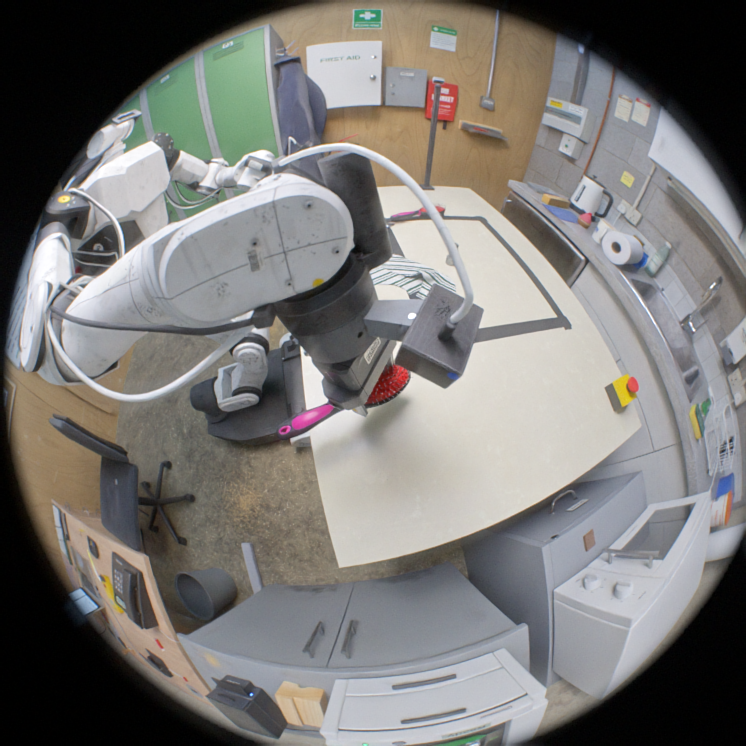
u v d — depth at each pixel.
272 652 0.256
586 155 0.596
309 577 0.850
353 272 0.161
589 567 0.302
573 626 0.189
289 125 0.528
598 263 0.544
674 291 0.475
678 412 0.320
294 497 1.026
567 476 0.363
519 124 0.773
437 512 0.345
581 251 0.624
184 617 0.528
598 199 0.593
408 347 0.153
